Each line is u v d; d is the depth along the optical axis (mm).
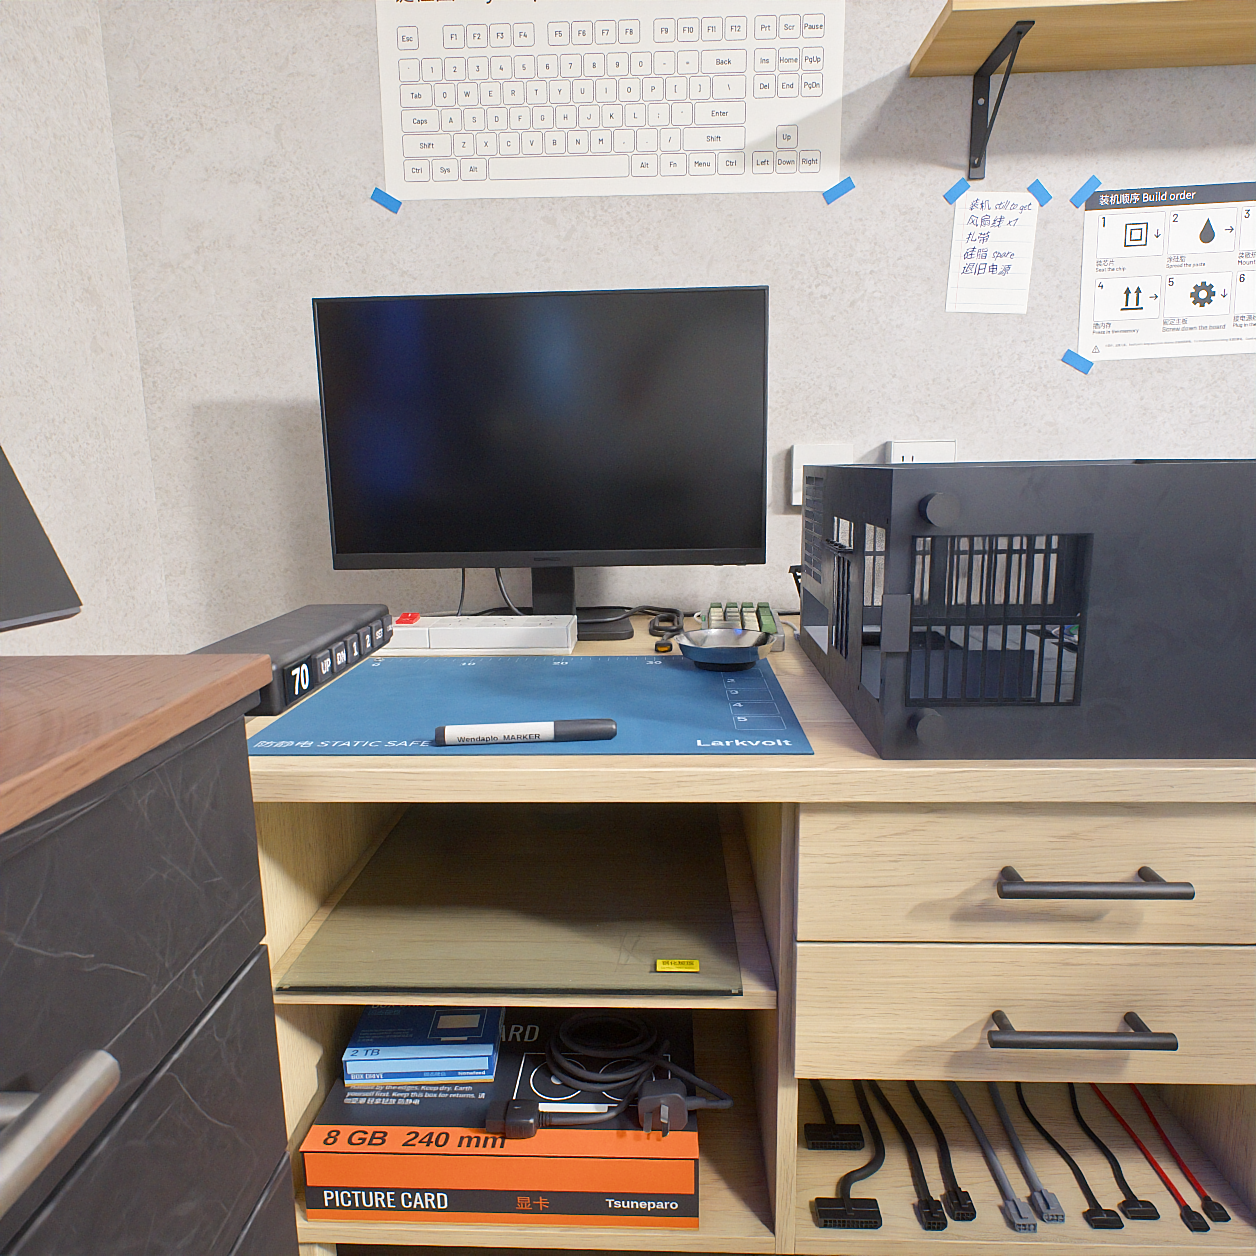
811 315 1175
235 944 341
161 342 1220
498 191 1163
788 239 1159
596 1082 797
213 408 1234
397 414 1069
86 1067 208
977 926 646
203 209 1185
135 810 278
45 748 239
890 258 1157
